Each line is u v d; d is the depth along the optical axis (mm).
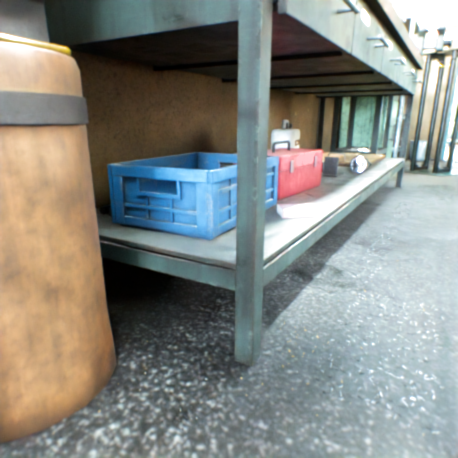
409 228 1732
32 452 560
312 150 1488
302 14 659
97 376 677
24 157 507
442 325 911
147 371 742
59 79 537
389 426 610
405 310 982
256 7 570
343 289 1104
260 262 712
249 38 588
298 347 821
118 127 1267
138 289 1102
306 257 1362
